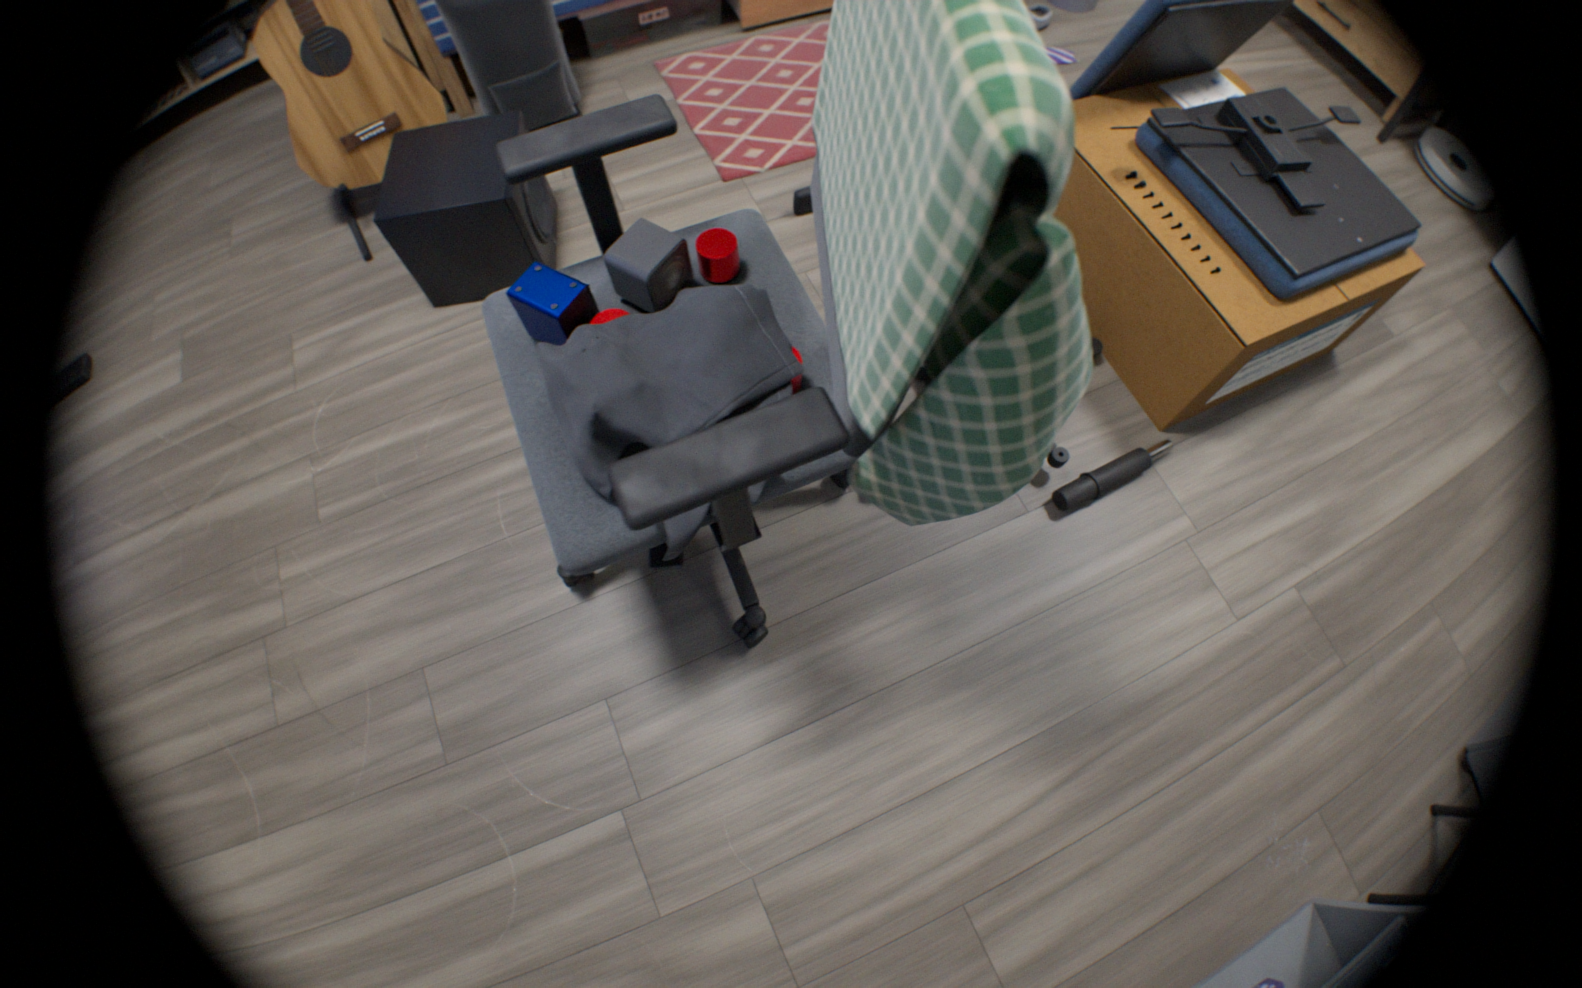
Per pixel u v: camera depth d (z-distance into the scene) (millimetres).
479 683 1184
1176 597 1260
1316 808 1094
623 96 1849
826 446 650
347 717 1151
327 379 1450
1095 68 1310
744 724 1162
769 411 662
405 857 1058
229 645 1197
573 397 771
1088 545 1303
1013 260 431
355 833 1070
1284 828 1083
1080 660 1211
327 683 1175
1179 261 1179
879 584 1268
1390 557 1294
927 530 1313
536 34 1530
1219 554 1297
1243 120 1187
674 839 1084
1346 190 1183
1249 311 1136
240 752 1115
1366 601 1255
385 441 1385
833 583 1268
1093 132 1323
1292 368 1471
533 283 837
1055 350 450
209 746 1116
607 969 999
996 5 352
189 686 1160
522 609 1241
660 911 1038
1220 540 1309
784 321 937
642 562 1281
